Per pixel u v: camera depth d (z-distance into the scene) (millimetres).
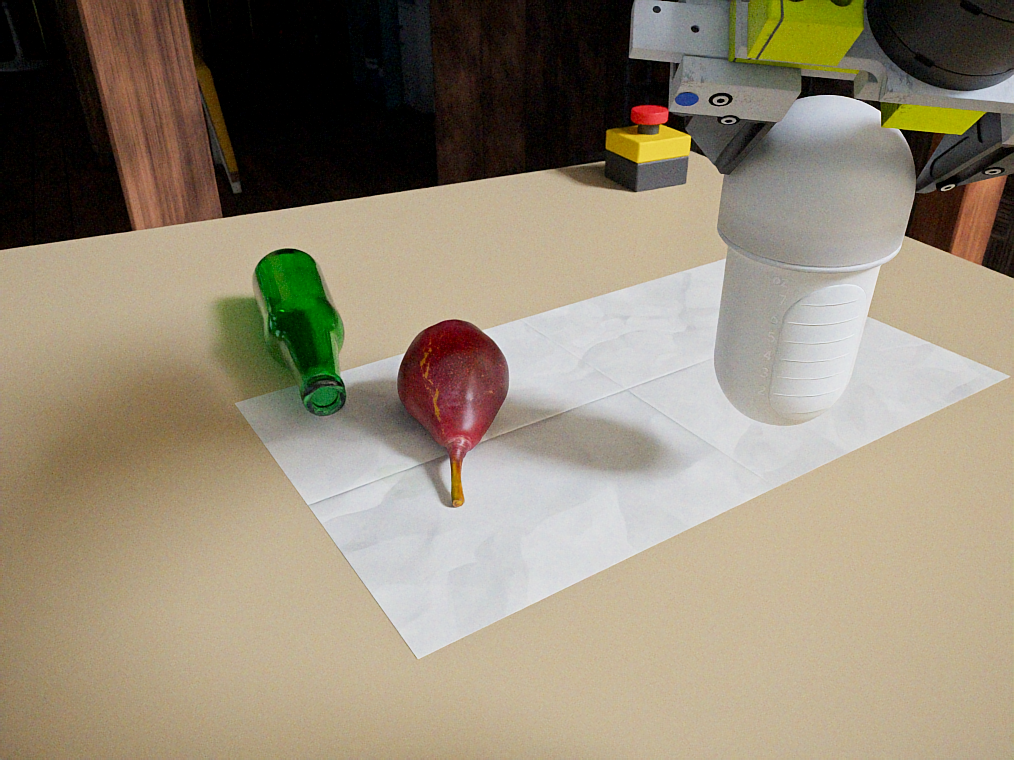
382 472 504
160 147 969
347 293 725
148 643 394
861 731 349
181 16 920
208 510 476
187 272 768
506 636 394
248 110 5184
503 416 555
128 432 545
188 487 494
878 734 348
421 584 423
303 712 360
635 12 307
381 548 446
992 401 565
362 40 5556
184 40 931
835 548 443
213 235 848
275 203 3685
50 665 384
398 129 4760
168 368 616
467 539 452
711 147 356
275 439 535
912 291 715
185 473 506
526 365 613
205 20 6969
